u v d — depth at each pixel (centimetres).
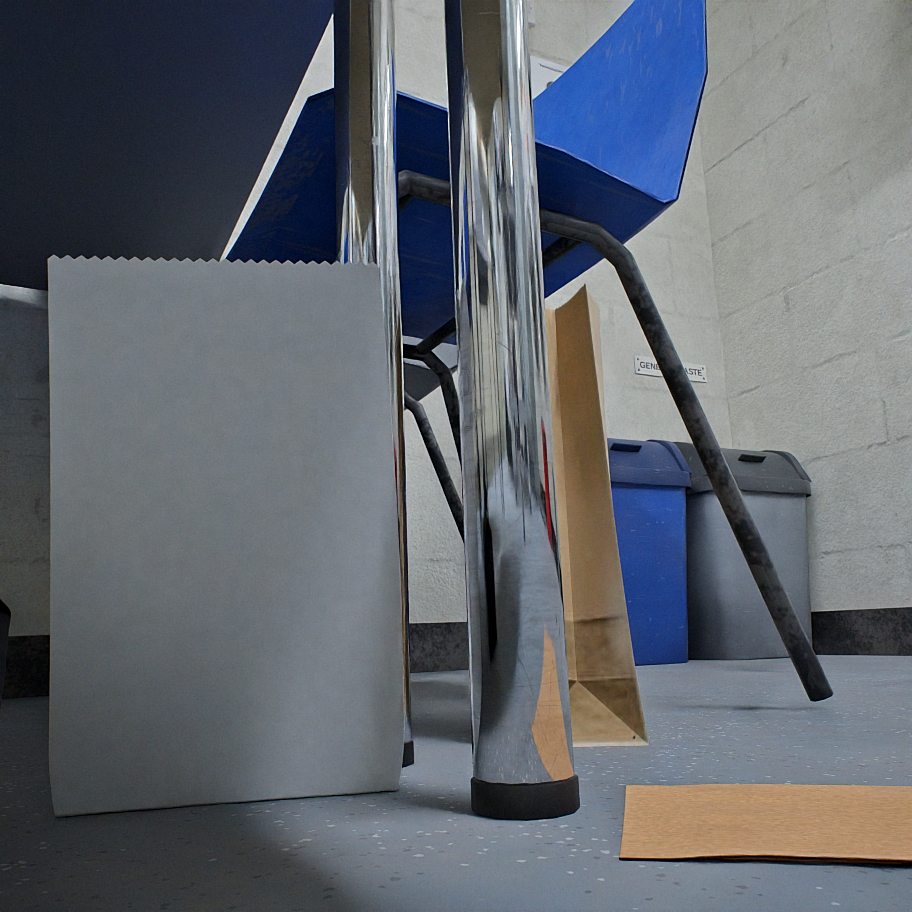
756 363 217.7
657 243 226.5
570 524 54.0
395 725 37.0
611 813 31.0
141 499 35.3
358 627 36.8
